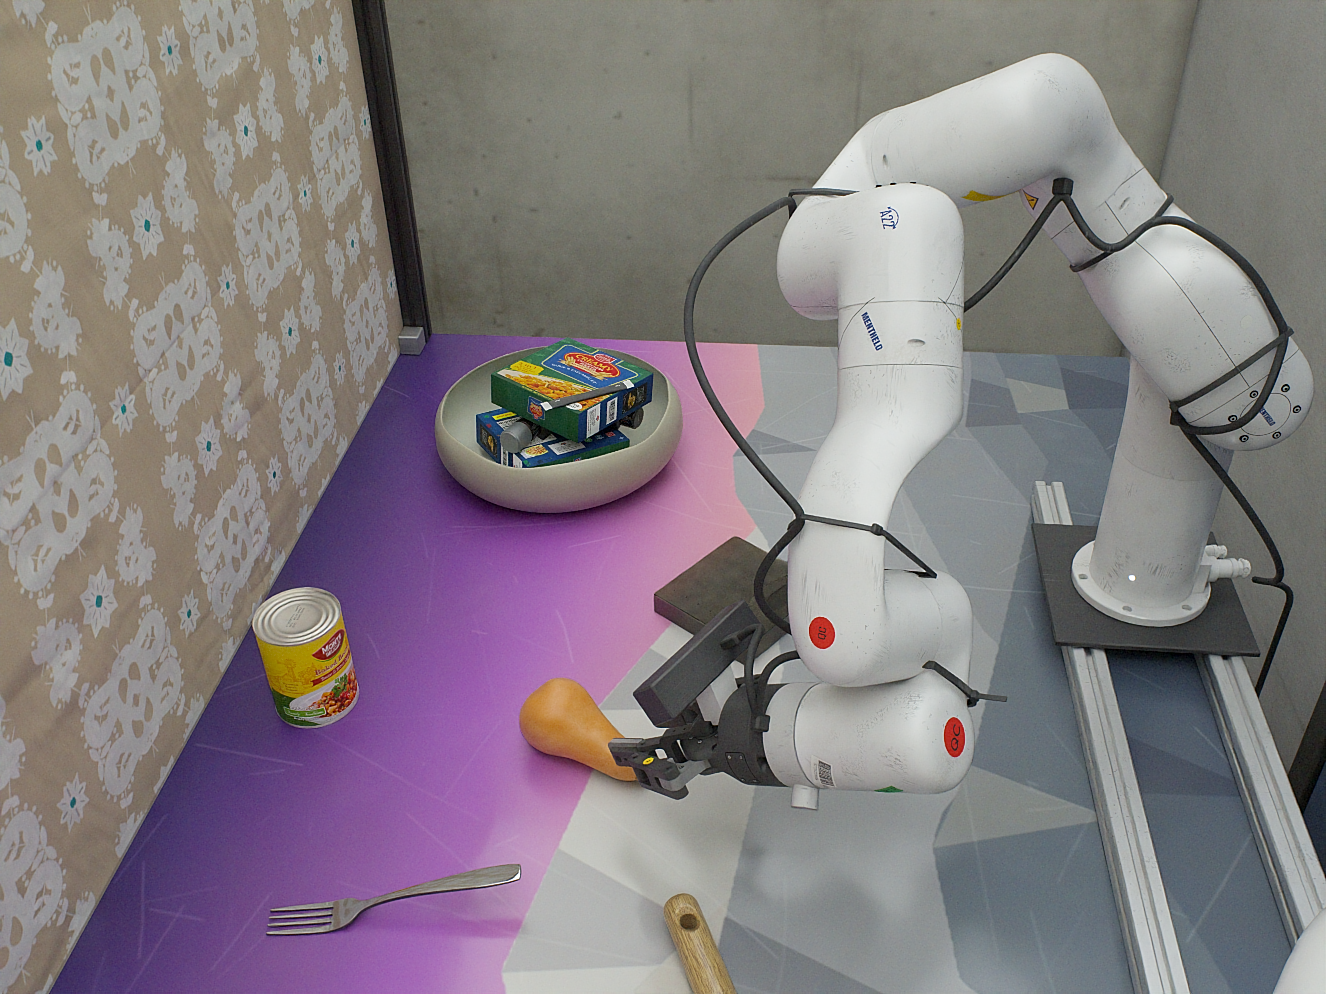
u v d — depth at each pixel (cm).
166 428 106.4
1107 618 117.6
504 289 265.0
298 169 131.7
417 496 142.2
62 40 89.0
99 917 98.1
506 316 268.8
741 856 101.3
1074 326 258.3
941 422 82.5
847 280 84.7
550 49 234.6
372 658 121.0
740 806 105.4
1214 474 108.7
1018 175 87.1
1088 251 96.8
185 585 111.1
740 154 243.2
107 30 94.6
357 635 123.7
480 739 112.2
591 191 250.4
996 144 85.4
